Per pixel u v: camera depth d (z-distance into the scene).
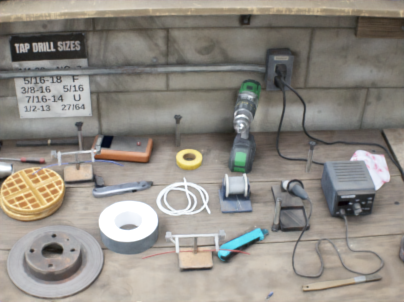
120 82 1.818
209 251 1.518
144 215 1.564
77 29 1.702
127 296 1.416
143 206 1.590
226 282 1.459
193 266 1.479
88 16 1.413
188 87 1.849
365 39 1.795
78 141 1.860
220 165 1.803
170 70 1.780
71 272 1.443
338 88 1.897
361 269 1.496
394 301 1.414
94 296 1.411
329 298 1.424
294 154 1.852
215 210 1.655
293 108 1.924
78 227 1.587
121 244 1.500
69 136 1.917
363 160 1.696
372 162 1.814
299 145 1.887
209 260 1.495
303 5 1.454
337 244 1.564
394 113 1.968
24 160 1.779
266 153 1.852
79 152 1.712
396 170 1.804
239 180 1.645
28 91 1.803
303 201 1.690
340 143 1.901
